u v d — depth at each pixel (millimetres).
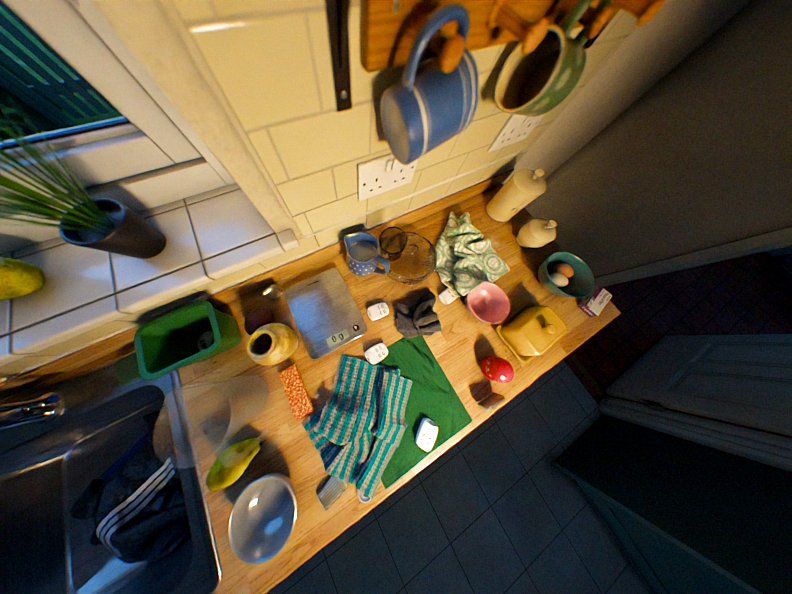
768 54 493
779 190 550
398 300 525
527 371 488
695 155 636
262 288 509
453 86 190
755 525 673
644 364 1374
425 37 160
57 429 391
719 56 542
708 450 896
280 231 382
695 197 668
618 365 1424
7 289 273
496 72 296
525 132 474
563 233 1061
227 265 348
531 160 694
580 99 496
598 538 1087
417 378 463
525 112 285
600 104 574
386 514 1054
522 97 321
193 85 168
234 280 436
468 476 1137
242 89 179
